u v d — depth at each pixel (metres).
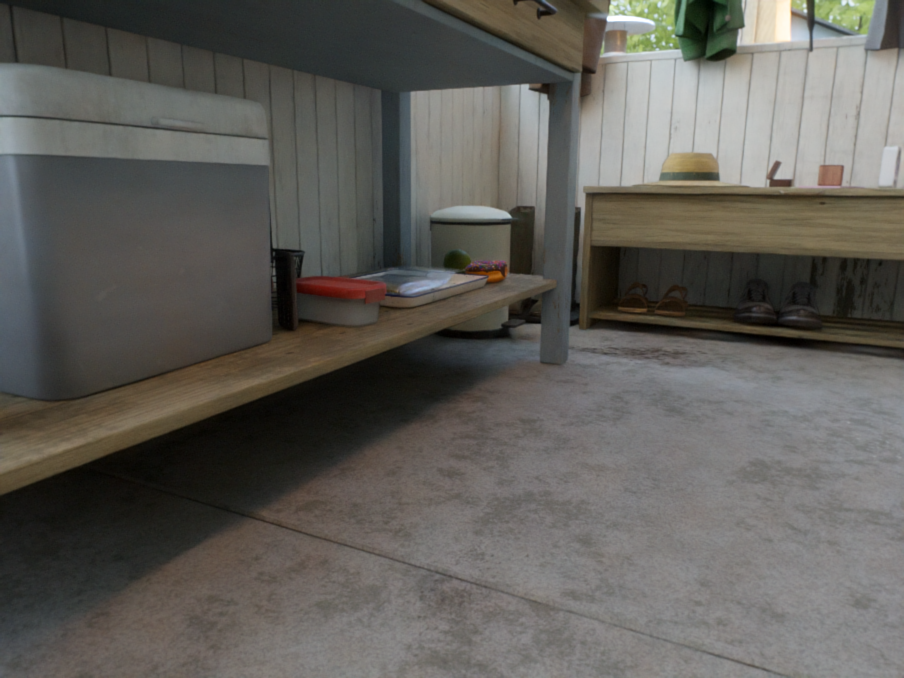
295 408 1.404
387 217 1.916
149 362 0.813
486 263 1.691
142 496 1.003
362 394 1.502
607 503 0.994
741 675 0.645
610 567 0.826
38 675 0.637
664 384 1.599
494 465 1.126
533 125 2.562
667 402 1.465
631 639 0.695
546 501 0.998
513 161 2.625
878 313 2.165
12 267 0.698
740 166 2.267
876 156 2.089
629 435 1.267
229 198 0.898
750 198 1.913
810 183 2.183
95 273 0.734
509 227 2.064
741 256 2.317
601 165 2.475
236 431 1.270
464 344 1.987
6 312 0.719
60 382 0.723
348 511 0.962
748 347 1.980
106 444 0.632
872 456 1.178
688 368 1.743
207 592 0.769
